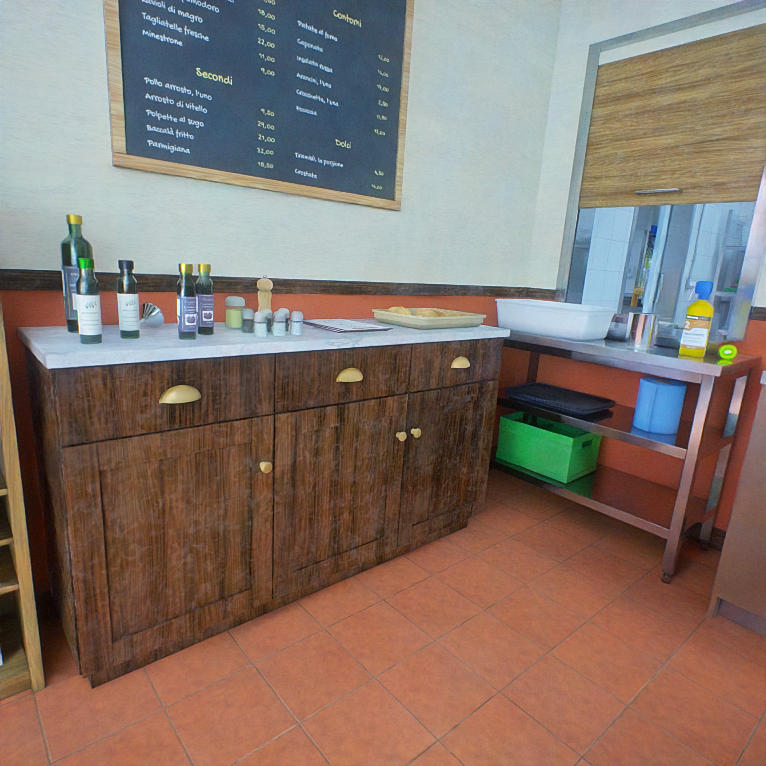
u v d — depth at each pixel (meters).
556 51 2.603
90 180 1.430
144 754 1.198
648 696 1.458
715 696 1.473
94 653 1.287
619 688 1.480
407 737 1.284
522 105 2.531
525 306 2.353
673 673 1.550
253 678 1.434
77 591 1.227
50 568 1.524
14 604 1.528
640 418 2.121
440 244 2.373
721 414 2.223
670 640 1.692
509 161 2.559
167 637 1.411
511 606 1.814
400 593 1.847
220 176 1.637
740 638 1.723
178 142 1.544
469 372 2.021
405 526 1.972
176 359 1.246
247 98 1.648
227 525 1.466
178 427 1.300
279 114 1.728
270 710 1.336
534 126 2.626
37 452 1.453
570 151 2.605
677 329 2.458
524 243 2.787
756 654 1.653
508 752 1.261
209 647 1.537
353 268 2.082
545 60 2.569
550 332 2.286
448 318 1.944
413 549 2.134
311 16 1.726
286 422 1.510
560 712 1.386
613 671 1.543
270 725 1.293
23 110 1.304
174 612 1.417
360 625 1.671
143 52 1.435
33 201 1.358
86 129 1.399
